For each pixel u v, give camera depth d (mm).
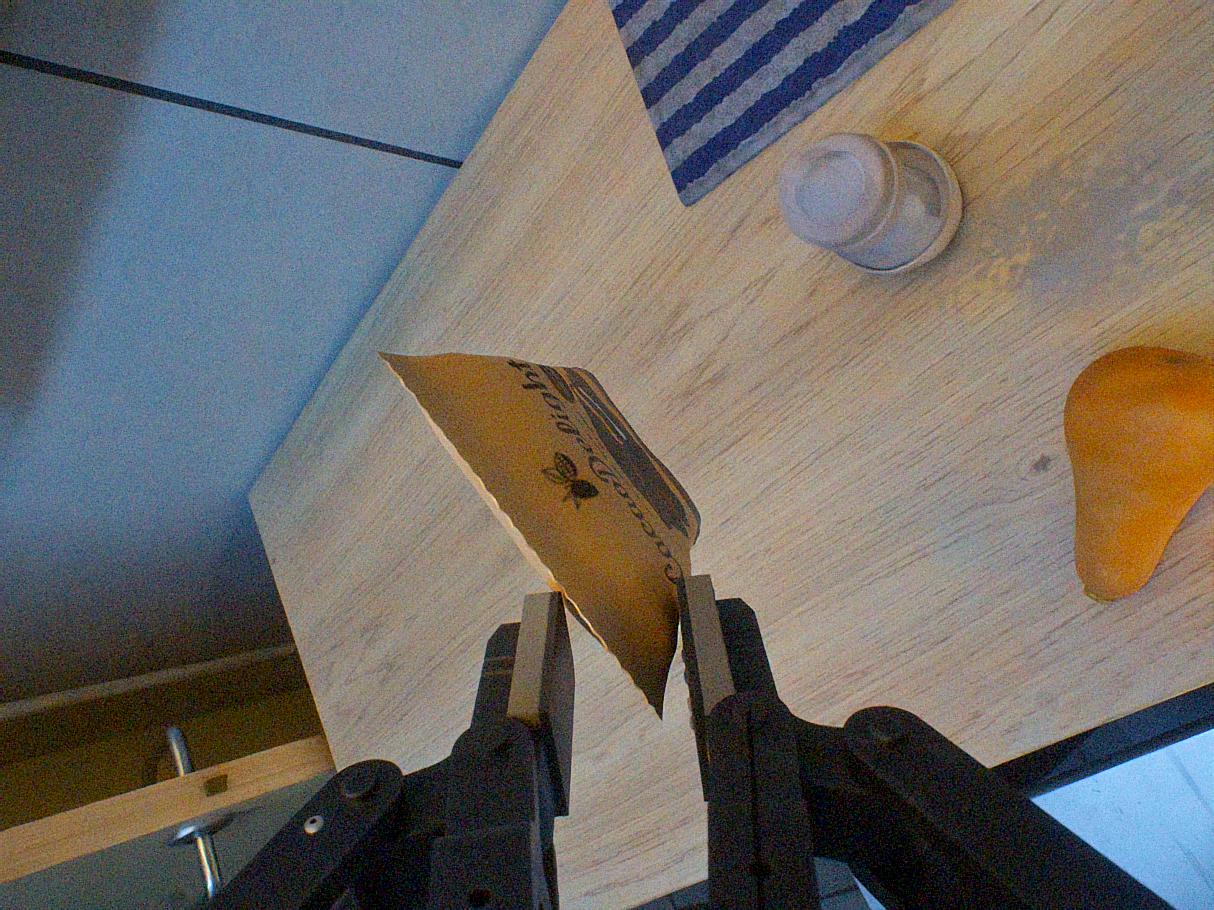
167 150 640
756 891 96
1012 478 457
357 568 921
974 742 478
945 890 120
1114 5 414
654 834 646
